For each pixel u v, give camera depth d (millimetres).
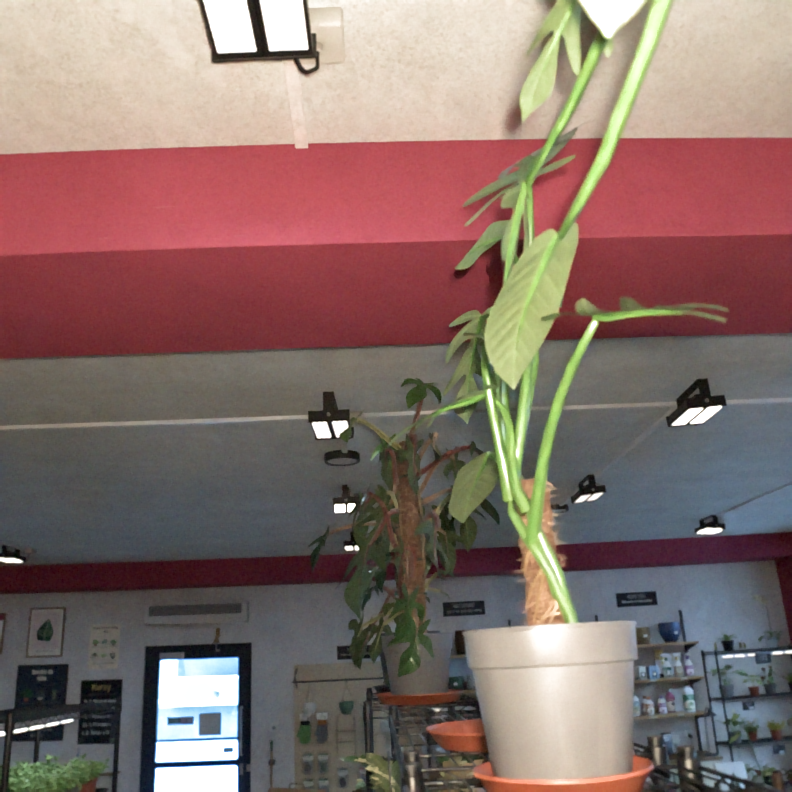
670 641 7130
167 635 7250
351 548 6026
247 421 3071
